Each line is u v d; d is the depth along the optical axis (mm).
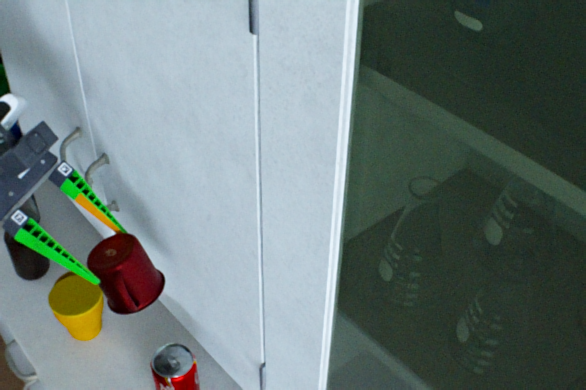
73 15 882
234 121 662
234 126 666
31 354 1086
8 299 1176
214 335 989
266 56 570
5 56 1273
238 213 745
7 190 823
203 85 679
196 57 665
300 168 606
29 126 1343
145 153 886
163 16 682
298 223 652
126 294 843
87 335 1101
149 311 1166
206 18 618
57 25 950
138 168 931
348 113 526
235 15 579
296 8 510
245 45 588
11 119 842
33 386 1565
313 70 528
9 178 832
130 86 829
